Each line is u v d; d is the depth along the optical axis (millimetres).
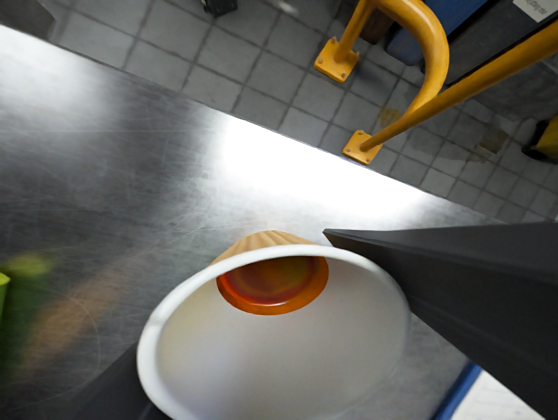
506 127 1291
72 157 76
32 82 70
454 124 1211
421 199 110
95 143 77
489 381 141
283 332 64
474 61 965
